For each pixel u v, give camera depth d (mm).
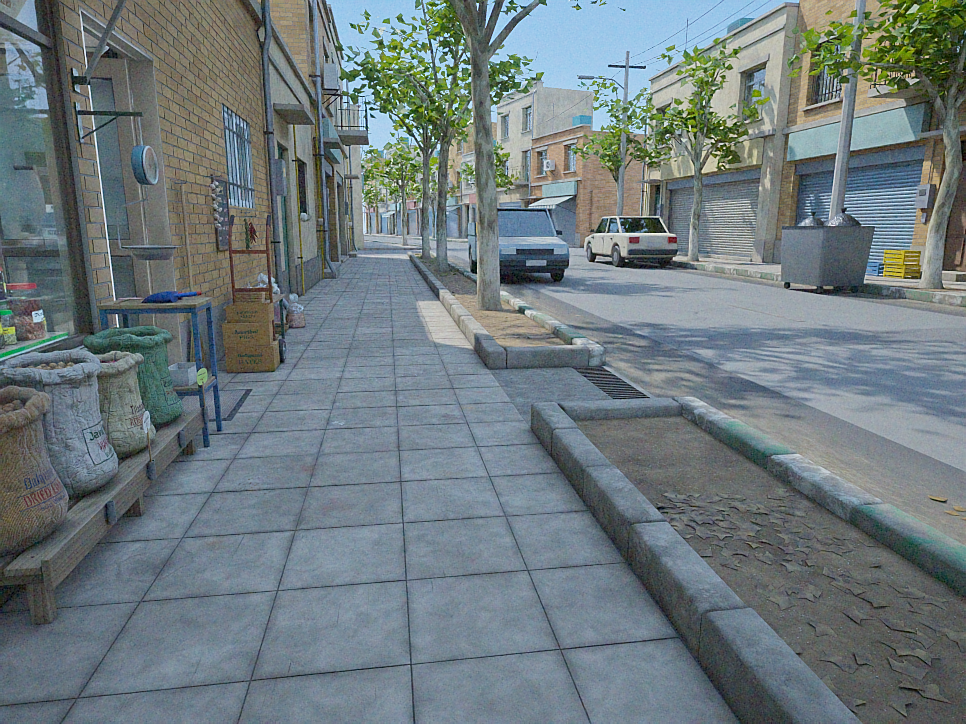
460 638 1726
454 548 2208
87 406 2137
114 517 2055
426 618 1814
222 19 5715
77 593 1932
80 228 3011
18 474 1751
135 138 4000
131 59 3906
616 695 1518
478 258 7795
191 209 4641
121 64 3880
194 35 4840
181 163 4444
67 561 1801
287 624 1785
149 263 4175
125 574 2038
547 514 2472
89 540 1934
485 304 7812
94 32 3323
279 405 3959
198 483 2758
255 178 6967
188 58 4676
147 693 1520
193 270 4649
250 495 2639
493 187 7632
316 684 1550
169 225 4159
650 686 1548
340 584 1984
